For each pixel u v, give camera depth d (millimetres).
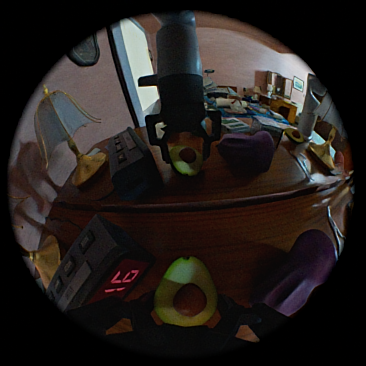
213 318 77
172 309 69
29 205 154
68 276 55
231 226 163
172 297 79
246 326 53
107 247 82
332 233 76
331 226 86
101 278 59
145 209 249
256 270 110
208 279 100
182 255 147
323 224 102
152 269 137
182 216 188
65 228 192
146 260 115
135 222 191
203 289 91
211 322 73
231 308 51
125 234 154
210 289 91
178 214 192
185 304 67
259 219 159
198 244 155
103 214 210
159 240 166
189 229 172
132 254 87
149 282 123
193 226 174
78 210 227
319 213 120
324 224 100
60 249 134
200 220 179
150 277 129
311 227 114
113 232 108
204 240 157
